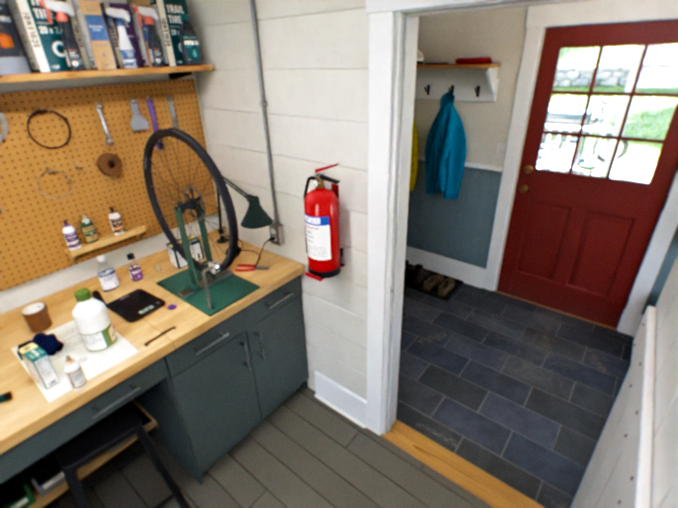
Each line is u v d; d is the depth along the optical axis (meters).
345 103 1.474
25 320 1.534
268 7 1.533
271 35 1.577
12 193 1.504
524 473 1.916
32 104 1.480
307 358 2.334
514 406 2.275
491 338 2.815
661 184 2.379
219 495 1.867
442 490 1.855
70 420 1.297
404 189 1.548
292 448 2.078
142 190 1.896
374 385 1.988
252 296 1.766
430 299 3.280
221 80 1.875
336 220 1.619
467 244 3.357
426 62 2.998
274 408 2.296
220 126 2.017
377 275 1.682
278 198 1.939
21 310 1.635
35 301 1.668
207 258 1.805
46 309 1.572
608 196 2.577
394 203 1.514
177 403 1.661
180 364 1.593
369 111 1.399
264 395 2.089
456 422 2.190
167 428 1.904
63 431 1.289
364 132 1.469
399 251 1.640
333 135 1.569
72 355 1.433
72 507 1.838
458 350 2.714
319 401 2.353
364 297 1.814
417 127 3.248
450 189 3.211
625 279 2.698
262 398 2.083
